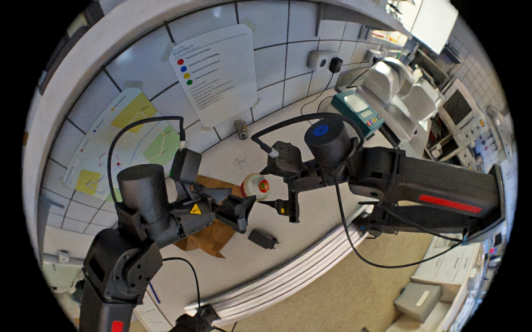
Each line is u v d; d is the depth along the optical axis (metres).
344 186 0.459
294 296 0.994
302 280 0.329
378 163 0.157
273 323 0.872
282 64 0.381
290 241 0.401
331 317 0.857
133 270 0.069
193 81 0.273
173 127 0.342
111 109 0.162
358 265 1.066
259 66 0.347
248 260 0.381
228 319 0.275
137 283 0.068
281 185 0.466
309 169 0.237
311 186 0.243
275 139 0.530
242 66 0.318
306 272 0.337
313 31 0.297
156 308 0.270
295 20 0.242
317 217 0.425
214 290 0.338
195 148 0.473
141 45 0.117
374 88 0.528
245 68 0.329
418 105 0.404
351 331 0.724
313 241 0.398
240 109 0.458
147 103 0.230
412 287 0.724
